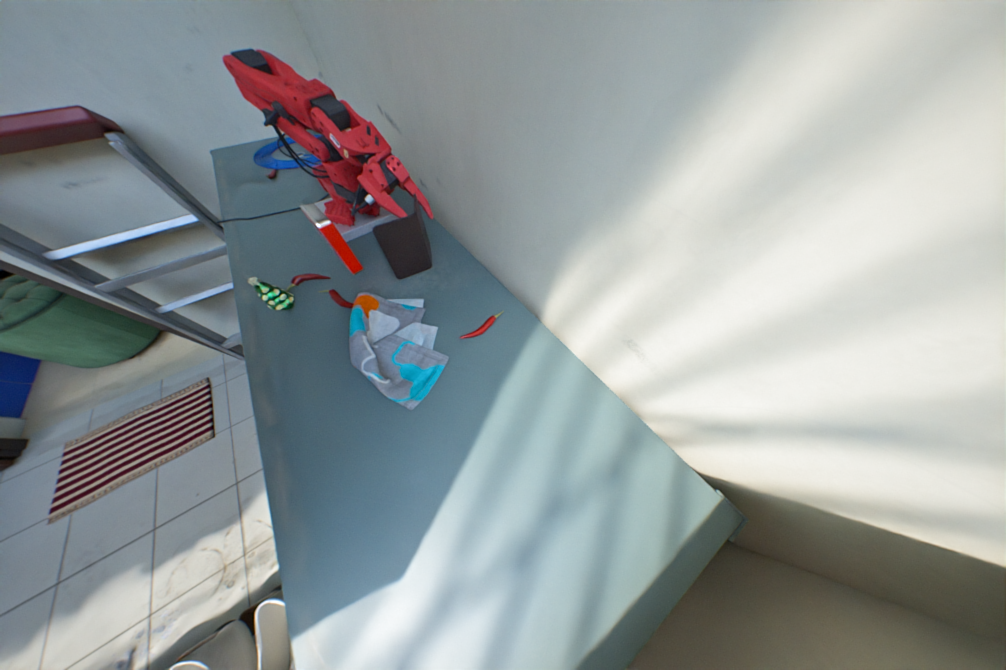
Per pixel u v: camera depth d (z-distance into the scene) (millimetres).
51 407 1125
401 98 366
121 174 622
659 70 123
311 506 218
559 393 273
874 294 105
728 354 168
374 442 247
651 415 272
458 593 187
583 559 196
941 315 94
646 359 234
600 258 216
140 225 706
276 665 331
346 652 171
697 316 172
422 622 179
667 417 252
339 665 168
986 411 97
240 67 269
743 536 252
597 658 168
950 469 113
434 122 325
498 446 243
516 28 171
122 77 529
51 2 442
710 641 209
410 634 176
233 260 406
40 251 610
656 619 178
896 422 119
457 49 225
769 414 167
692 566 193
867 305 108
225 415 1092
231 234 446
